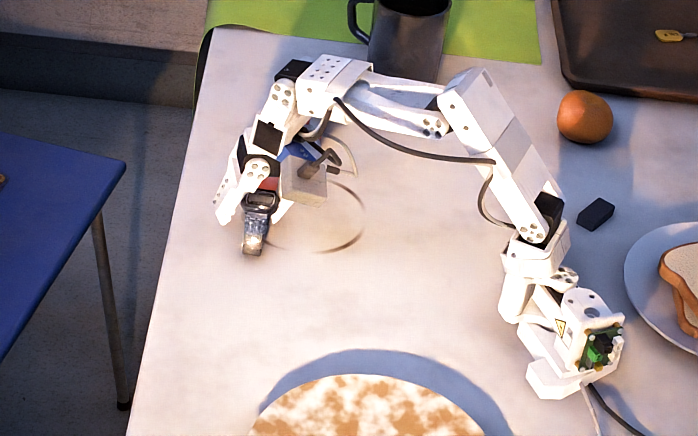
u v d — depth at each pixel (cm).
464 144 110.2
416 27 143.2
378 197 134.0
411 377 115.6
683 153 145.8
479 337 120.3
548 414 114.0
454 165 139.5
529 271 114.0
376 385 112.1
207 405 110.6
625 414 115.0
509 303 117.4
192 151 136.4
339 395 111.2
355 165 125.9
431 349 118.5
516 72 154.4
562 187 138.7
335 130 141.9
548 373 115.6
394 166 138.2
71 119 265.3
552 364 116.1
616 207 137.1
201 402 110.8
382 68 147.4
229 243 126.3
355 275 124.8
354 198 133.5
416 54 145.4
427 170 138.3
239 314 119.2
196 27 261.0
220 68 148.4
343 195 133.7
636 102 152.5
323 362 115.8
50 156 180.9
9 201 172.9
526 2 166.9
